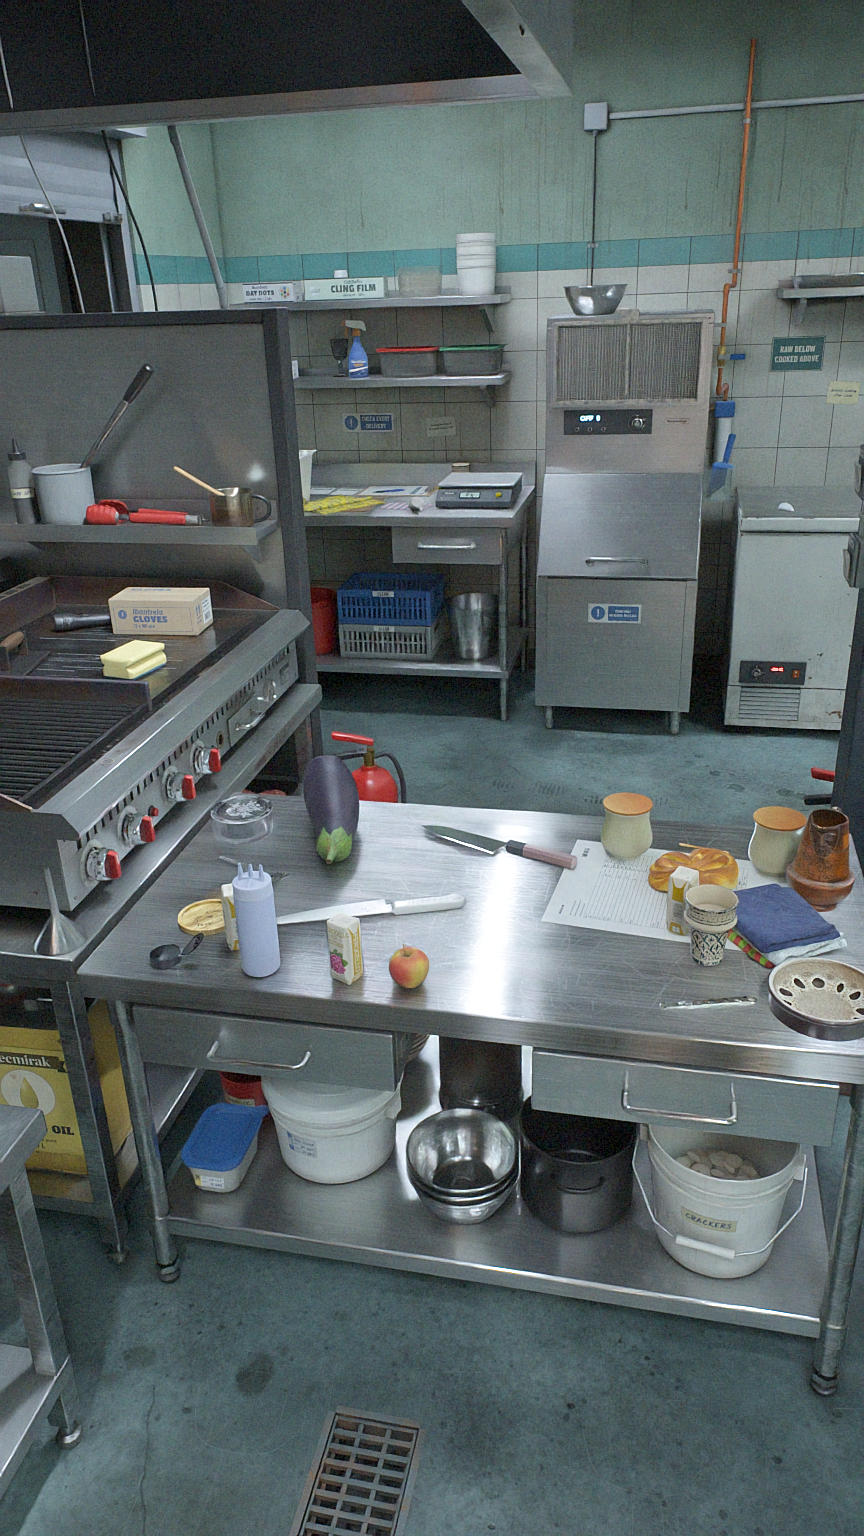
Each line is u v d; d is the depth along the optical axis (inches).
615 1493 64.49
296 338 186.35
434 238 175.34
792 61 156.06
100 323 105.86
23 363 109.59
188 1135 92.74
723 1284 69.94
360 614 184.99
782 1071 59.00
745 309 169.85
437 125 168.83
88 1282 79.41
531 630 198.29
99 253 187.80
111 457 111.60
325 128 172.38
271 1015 65.22
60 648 103.08
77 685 89.42
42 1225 84.42
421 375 180.21
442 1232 74.45
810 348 170.06
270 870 78.14
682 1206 68.70
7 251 189.96
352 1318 75.82
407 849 80.32
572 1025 60.81
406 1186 78.33
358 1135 76.99
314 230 178.77
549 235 171.58
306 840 82.20
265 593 114.01
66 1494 65.62
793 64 156.17
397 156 171.75
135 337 106.06
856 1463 65.68
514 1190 77.64
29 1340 64.38
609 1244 73.07
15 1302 78.11
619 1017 61.23
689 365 155.33
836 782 88.38
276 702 110.02
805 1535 62.11
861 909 70.70
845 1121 91.63
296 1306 76.87
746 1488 64.53
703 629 191.43
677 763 159.74
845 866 69.18
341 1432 68.49
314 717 119.37
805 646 160.56
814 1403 69.15
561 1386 70.70
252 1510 64.33
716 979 64.22
